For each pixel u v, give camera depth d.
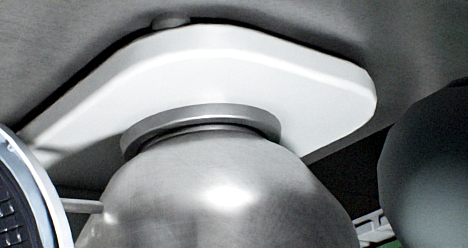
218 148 0.670
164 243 0.613
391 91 0.810
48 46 0.662
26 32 0.640
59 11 0.620
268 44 0.657
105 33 0.655
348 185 1.496
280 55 0.662
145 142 0.731
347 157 1.523
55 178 0.807
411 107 0.115
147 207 0.633
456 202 0.105
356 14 0.675
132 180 0.669
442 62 0.768
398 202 0.110
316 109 0.738
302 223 0.633
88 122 0.707
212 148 0.669
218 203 0.622
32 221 0.523
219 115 0.701
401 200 0.110
